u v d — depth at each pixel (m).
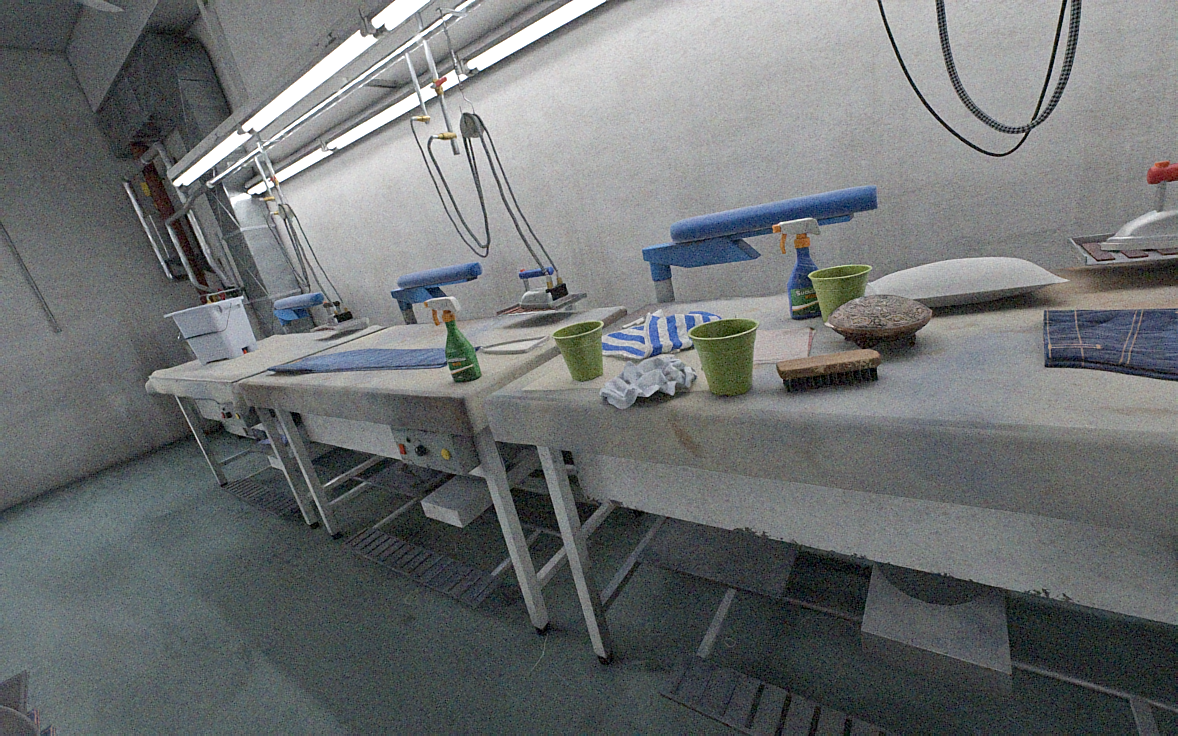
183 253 4.136
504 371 1.305
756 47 1.509
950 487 0.617
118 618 2.116
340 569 2.088
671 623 1.444
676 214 1.850
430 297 2.458
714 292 1.875
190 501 3.203
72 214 4.244
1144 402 0.555
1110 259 0.883
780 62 1.487
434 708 1.355
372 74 2.069
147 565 2.509
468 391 1.207
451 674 1.449
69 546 2.958
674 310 1.509
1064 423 0.552
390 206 2.817
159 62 3.298
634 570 1.476
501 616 1.623
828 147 1.495
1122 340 0.675
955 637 0.965
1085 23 1.123
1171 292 0.817
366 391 1.448
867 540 0.862
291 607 1.919
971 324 0.880
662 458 0.877
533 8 1.770
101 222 4.387
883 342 0.893
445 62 2.087
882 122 1.399
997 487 0.587
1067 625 1.180
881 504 0.824
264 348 3.056
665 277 1.682
